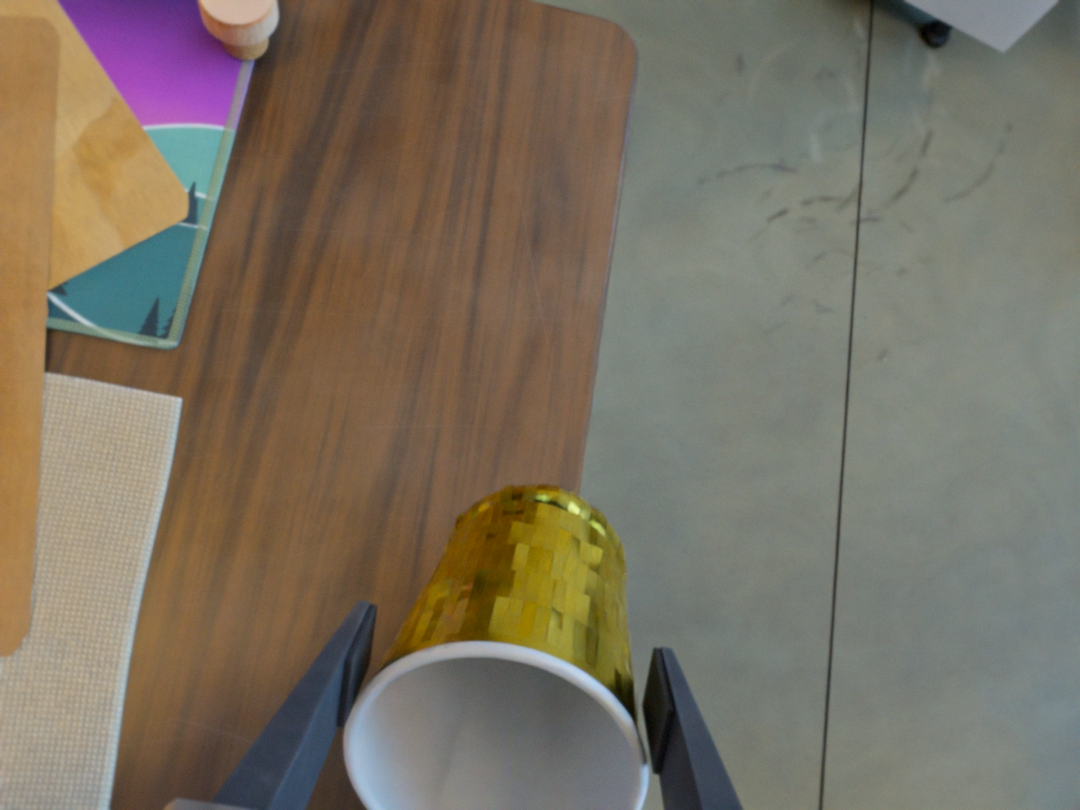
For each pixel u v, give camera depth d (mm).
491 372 415
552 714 302
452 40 451
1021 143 1437
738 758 1142
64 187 397
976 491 1284
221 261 406
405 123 436
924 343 1324
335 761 367
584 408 419
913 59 1439
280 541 382
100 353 388
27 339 379
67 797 347
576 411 418
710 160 1334
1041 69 1478
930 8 1328
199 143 414
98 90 410
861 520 1244
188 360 393
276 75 431
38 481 370
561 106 453
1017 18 1285
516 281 427
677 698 230
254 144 421
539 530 285
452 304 419
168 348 391
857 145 1384
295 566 381
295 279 409
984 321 1350
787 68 1394
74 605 363
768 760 1148
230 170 416
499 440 408
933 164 1399
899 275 1343
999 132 1435
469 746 290
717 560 1196
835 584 1218
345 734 243
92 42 416
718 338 1270
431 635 239
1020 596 1258
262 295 405
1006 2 1271
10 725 349
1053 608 1262
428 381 409
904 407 1295
